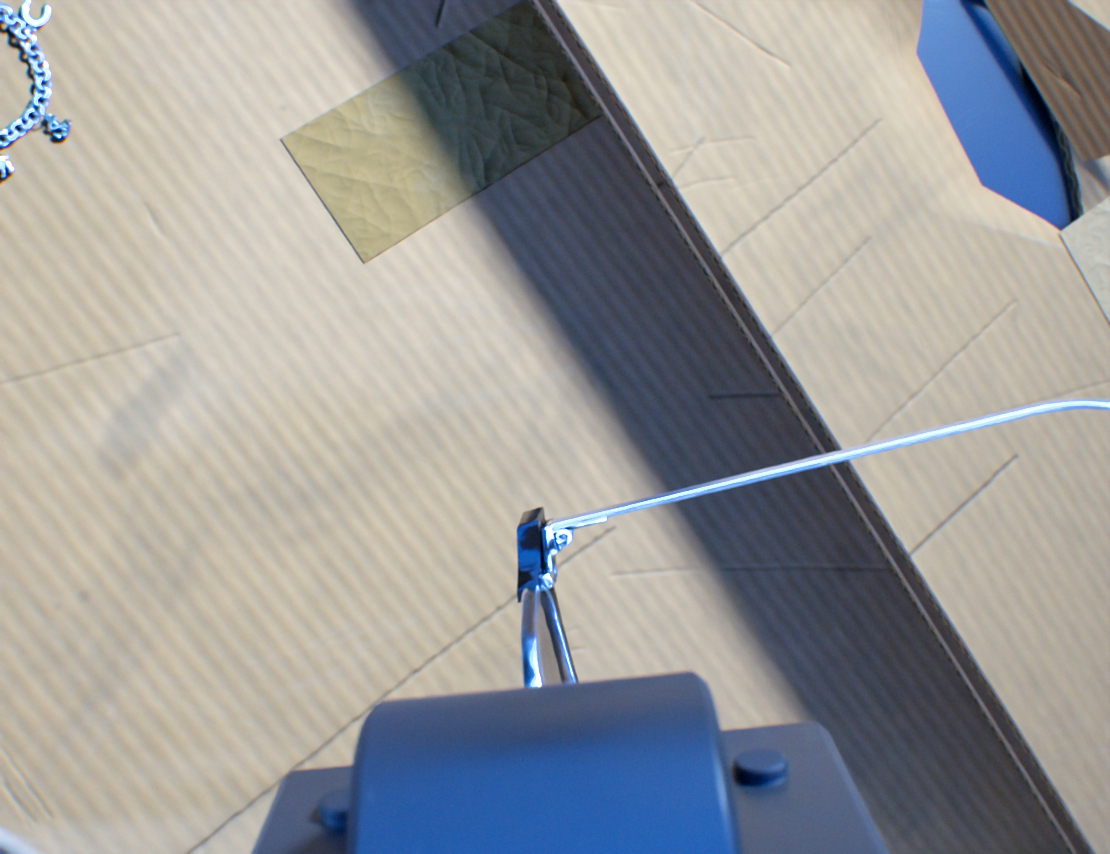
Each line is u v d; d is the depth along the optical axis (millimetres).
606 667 562
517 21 587
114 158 520
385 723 127
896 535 553
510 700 130
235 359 526
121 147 522
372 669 528
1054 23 607
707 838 113
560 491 565
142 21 531
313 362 536
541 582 219
